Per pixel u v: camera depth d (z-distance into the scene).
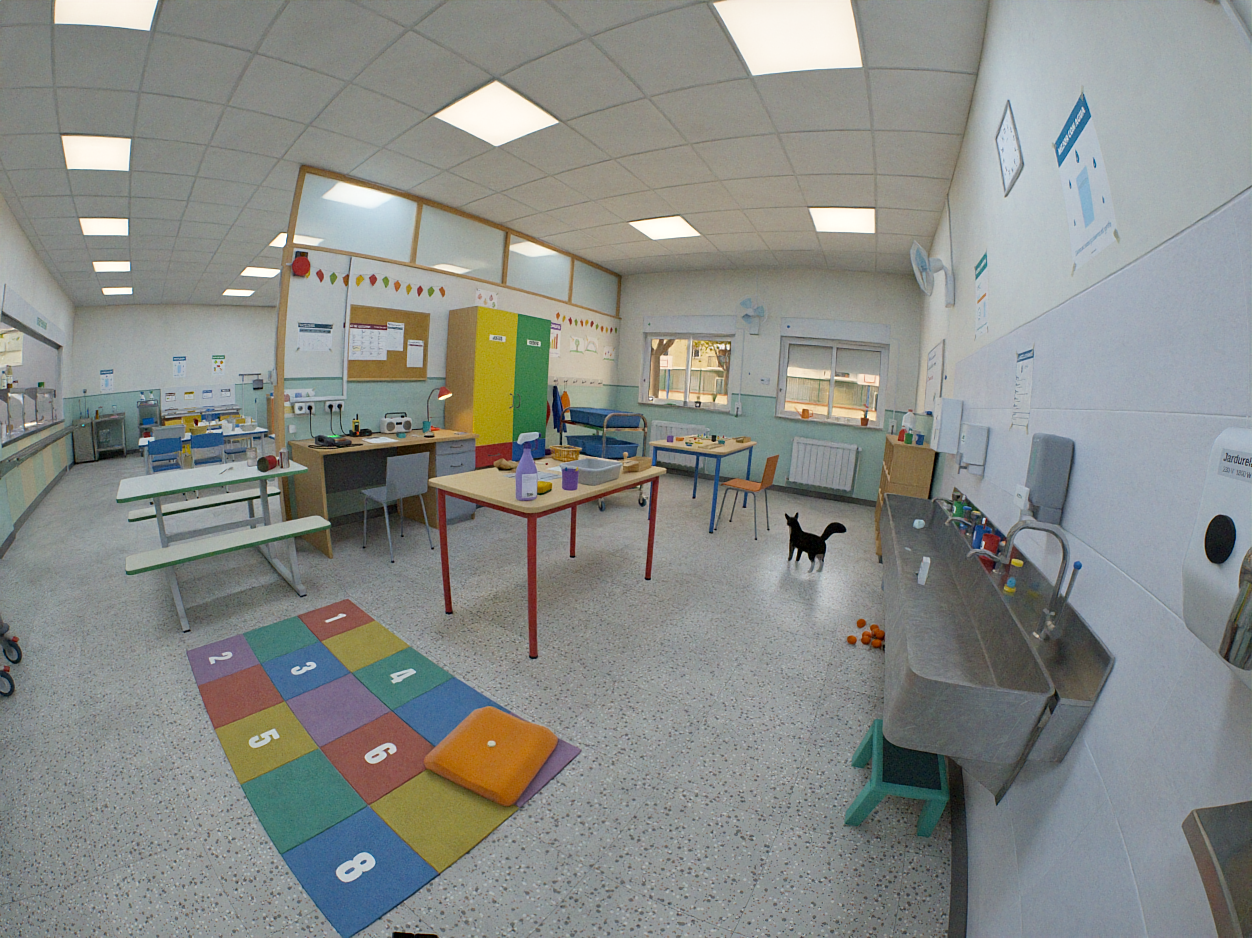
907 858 0.766
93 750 0.567
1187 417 0.321
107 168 1.180
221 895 0.439
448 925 0.617
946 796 0.797
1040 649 0.668
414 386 3.674
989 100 1.035
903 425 3.815
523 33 1.379
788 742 1.338
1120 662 0.417
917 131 1.718
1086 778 0.378
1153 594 0.371
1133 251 0.423
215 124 1.418
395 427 3.358
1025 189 0.944
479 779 1.047
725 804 1.079
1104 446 0.616
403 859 0.769
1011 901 0.372
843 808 1.006
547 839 0.932
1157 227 0.321
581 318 5.609
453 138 2.348
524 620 2.144
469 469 3.555
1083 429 0.724
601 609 2.326
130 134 1.043
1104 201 0.484
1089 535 0.646
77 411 3.950
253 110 1.457
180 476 1.766
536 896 0.746
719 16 1.212
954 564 1.553
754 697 1.610
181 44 0.679
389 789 0.993
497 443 4.305
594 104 2.037
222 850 0.566
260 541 1.761
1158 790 0.190
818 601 2.478
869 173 2.377
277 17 0.848
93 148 0.907
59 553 1.514
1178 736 0.201
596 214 3.891
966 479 1.919
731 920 0.684
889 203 2.734
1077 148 0.525
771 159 2.496
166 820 0.542
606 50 1.532
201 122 1.331
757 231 3.970
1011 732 0.553
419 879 0.722
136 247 2.606
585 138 2.454
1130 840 0.189
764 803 1.070
